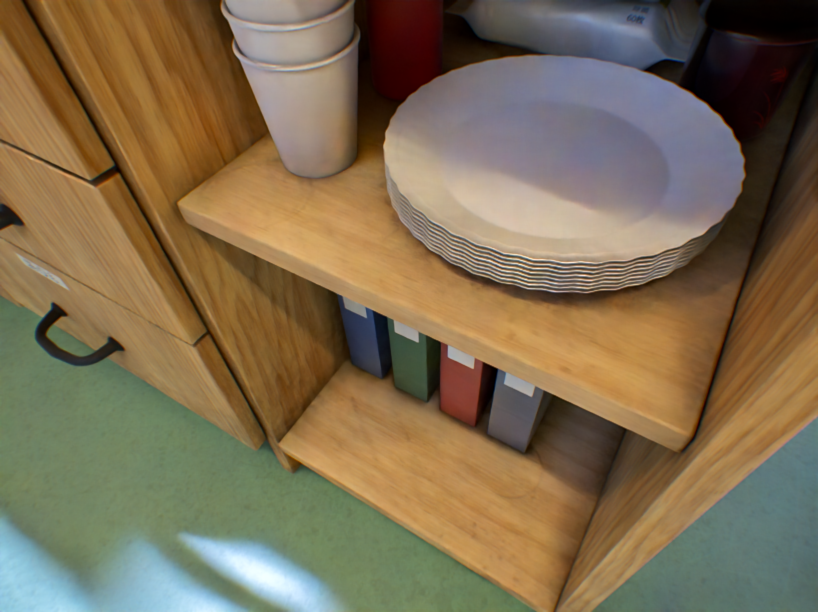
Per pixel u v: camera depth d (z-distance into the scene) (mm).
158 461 685
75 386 760
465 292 290
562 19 410
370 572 594
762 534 606
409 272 301
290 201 343
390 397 630
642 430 250
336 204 340
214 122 350
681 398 246
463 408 584
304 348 566
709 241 277
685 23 421
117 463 685
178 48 308
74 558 616
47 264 501
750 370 198
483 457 580
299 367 573
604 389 250
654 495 269
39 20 255
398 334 546
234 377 505
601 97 359
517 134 343
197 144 345
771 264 245
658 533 280
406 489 561
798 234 221
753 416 187
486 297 287
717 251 302
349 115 333
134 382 760
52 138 292
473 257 273
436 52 393
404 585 585
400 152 315
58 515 647
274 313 493
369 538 616
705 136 316
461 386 552
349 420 613
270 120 328
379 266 304
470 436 596
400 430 603
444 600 574
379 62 395
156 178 329
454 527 535
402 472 573
